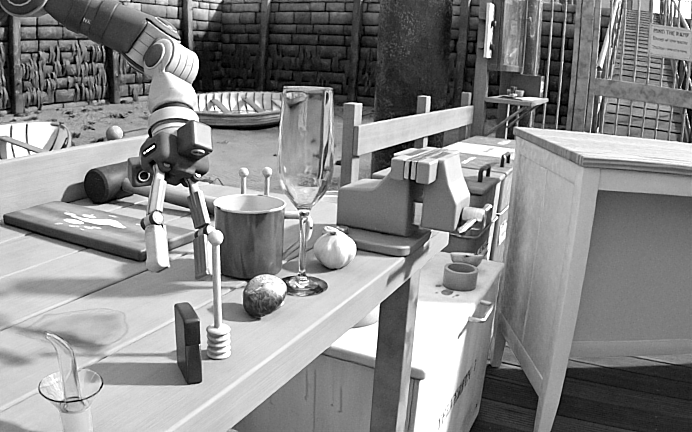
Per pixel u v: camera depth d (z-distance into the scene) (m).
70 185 0.983
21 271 0.674
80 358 0.489
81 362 0.482
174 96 0.521
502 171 2.233
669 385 2.117
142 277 0.680
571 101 4.063
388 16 3.304
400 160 0.776
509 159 2.422
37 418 0.395
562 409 1.980
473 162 2.395
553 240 1.703
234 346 0.532
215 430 0.454
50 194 0.947
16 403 0.414
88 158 1.011
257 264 0.686
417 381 1.183
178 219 0.919
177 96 0.522
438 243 0.939
